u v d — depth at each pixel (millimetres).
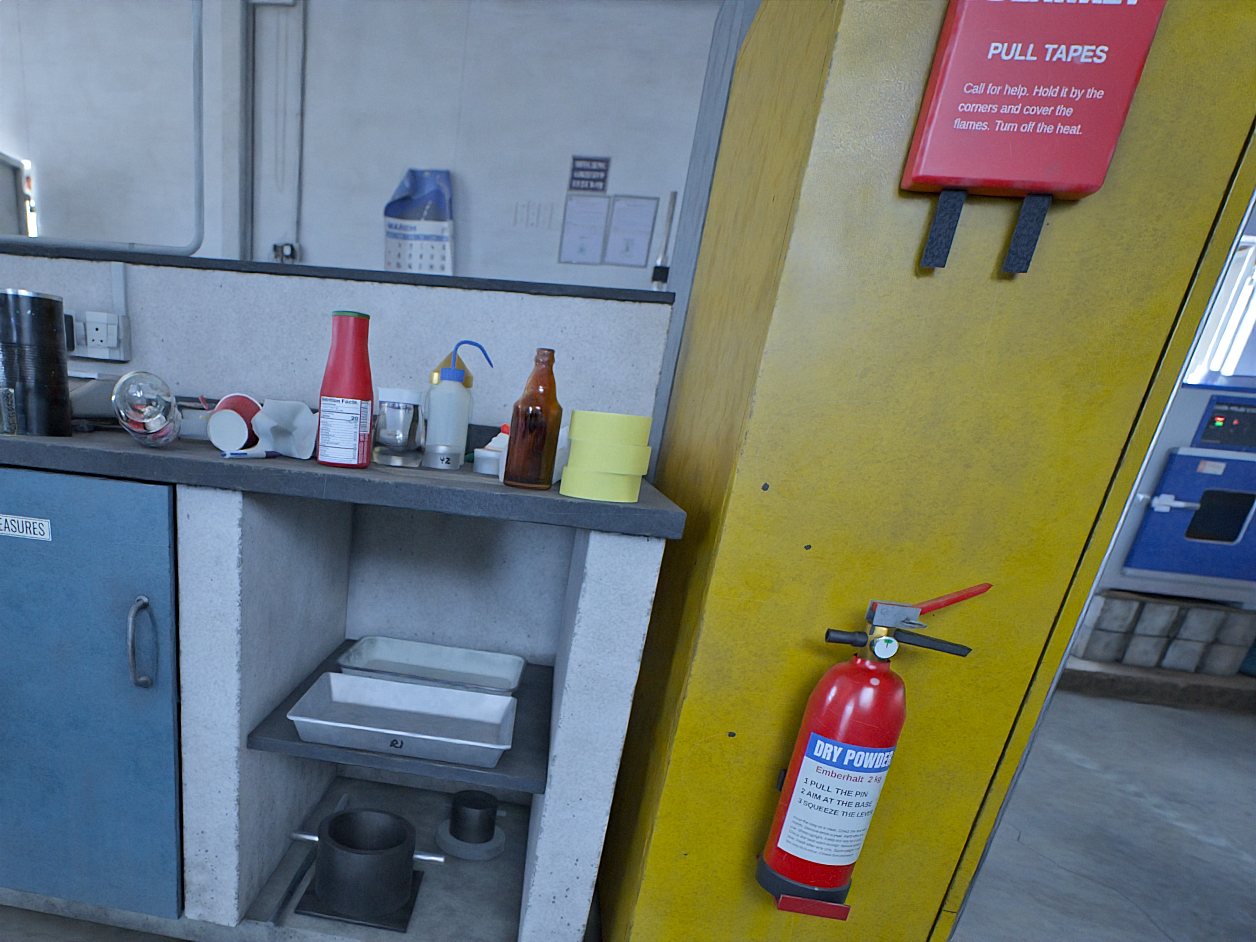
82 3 4375
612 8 3984
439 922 1523
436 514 1805
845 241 895
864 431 958
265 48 4300
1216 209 830
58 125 4608
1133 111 815
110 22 4383
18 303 1197
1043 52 781
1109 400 904
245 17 4237
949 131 815
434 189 4384
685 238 1956
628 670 1158
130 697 1301
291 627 1499
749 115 1295
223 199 4503
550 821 1266
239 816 1371
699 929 1234
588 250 4366
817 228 896
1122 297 870
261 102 4392
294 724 1408
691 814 1169
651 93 4077
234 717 1299
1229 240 839
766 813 1149
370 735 1307
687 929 1237
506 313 1637
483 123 4247
